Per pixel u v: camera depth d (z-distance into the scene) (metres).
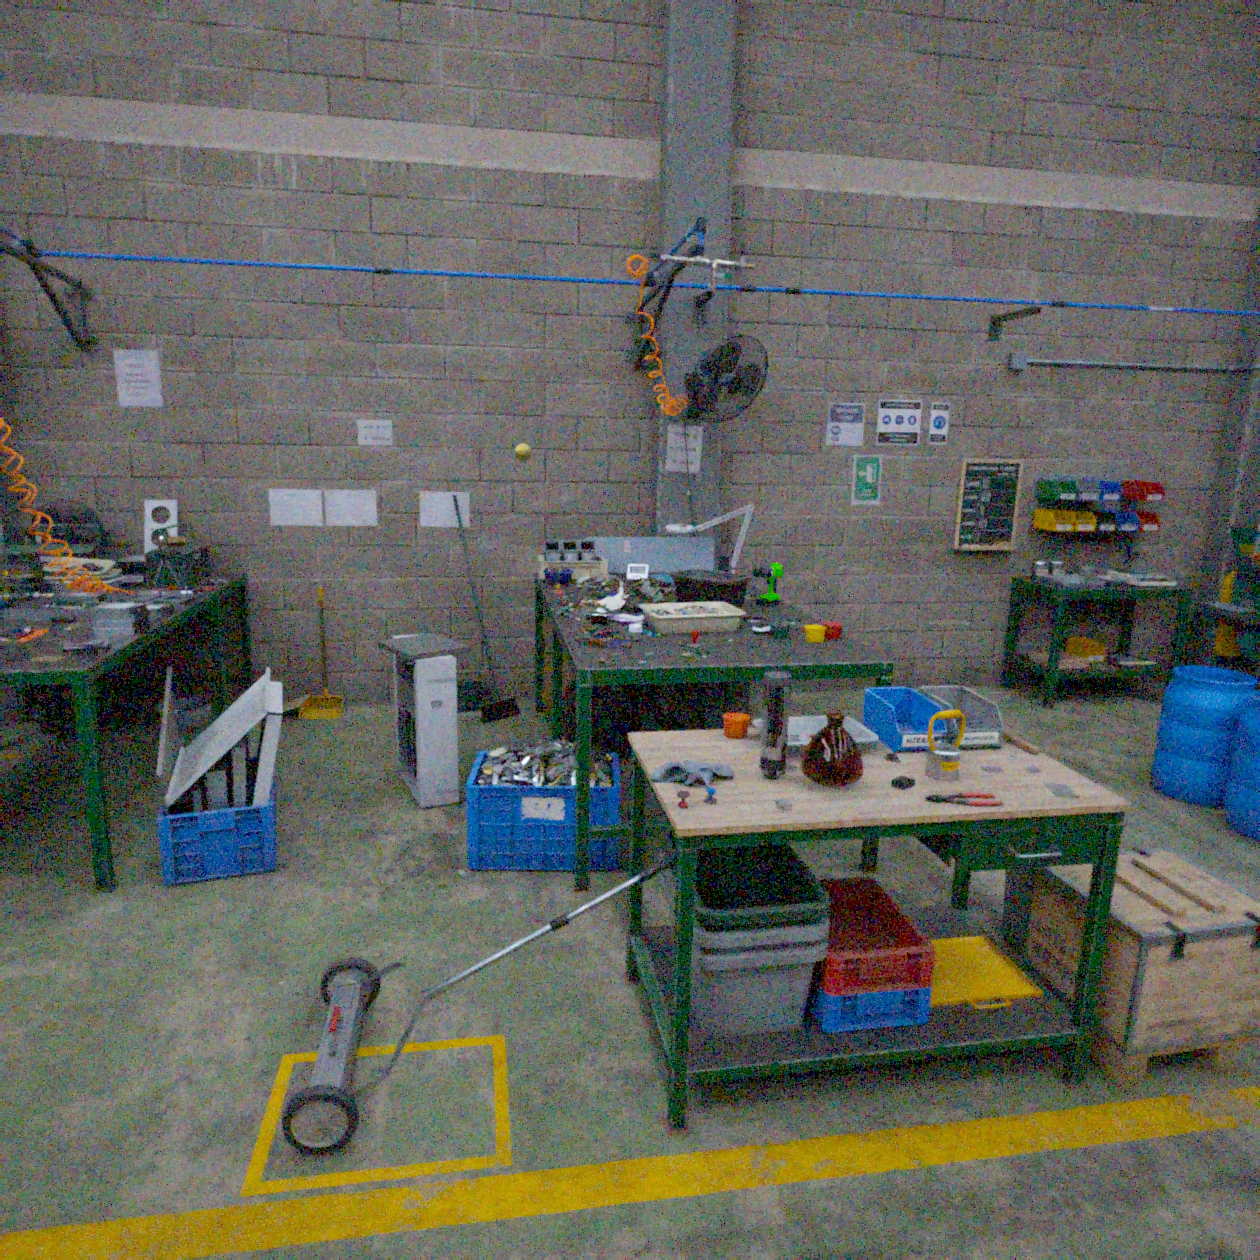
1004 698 6.025
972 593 6.138
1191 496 6.263
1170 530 6.290
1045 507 6.088
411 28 4.853
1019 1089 2.359
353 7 4.789
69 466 5.033
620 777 4.481
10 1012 2.589
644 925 3.120
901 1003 2.307
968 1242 1.903
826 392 5.671
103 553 4.848
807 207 5.405
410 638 4.188
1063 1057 2.486
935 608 6.118
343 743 4.894
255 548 5.298
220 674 4.777
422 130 4.965
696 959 2.196
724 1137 2.177
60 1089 2.291
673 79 4.937
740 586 4.182
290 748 4.800
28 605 4.042
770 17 5.142
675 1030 2.129
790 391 5.628
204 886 3.327
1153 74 5.584
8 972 2.778
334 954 2.909
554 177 5.134
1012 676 6.332
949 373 5.776
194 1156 2.088
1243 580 5.916
